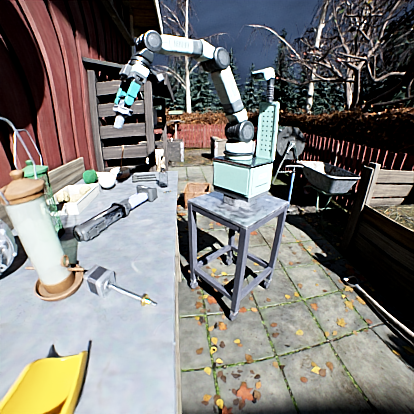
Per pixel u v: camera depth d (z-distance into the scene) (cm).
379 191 149.6
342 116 313.3
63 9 81.2
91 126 120.3
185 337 105.4
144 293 34.6
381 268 129.2
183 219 240.8
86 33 101.7
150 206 70.2
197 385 79.7
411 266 106.6
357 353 87.8
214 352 96.8
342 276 146.2
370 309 112.7
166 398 18.8
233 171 96.6
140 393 19.1
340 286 136.4
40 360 19.2
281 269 159.3
